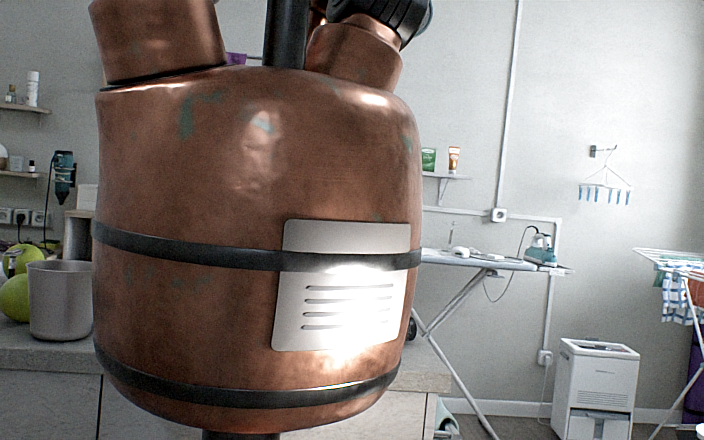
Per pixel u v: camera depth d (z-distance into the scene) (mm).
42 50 3242
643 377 3758
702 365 2900
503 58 3537
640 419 3758
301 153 622
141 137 653
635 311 3726
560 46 3573
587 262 3671
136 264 644
